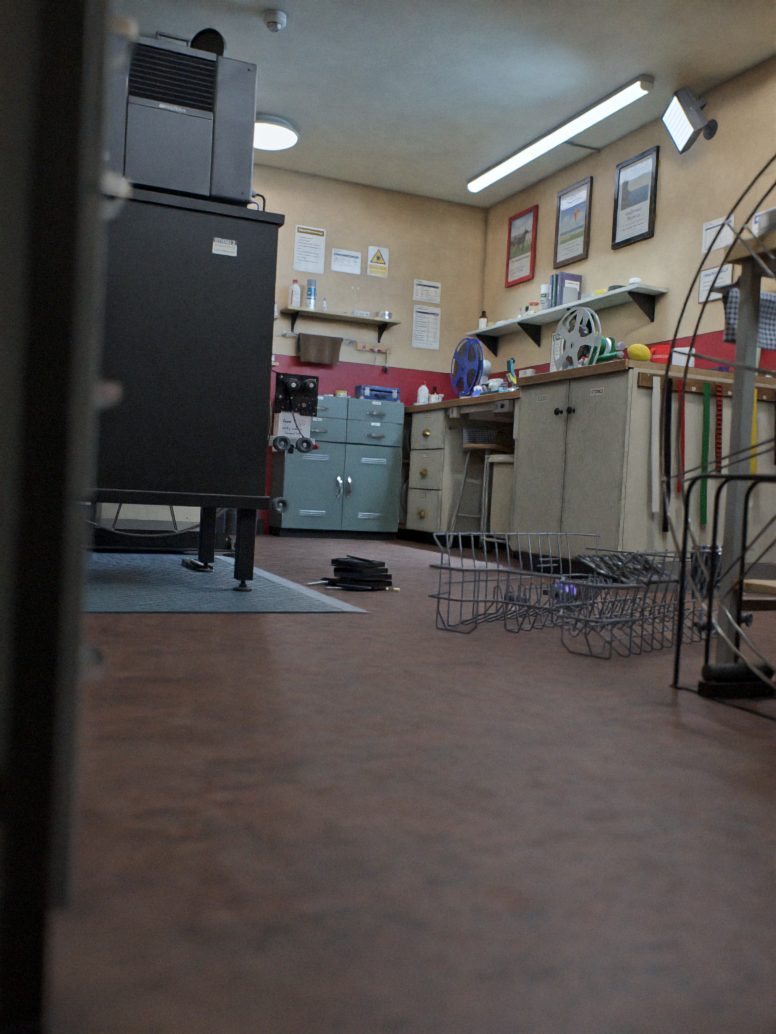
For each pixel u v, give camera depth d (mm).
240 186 2803
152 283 2650
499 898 793
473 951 698
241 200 2808
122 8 4080
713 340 4468
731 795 1112
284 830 920
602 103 4711
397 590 3129
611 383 3710
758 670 1700
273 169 6029
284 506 4188
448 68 4482
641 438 3642
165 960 661
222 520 5441
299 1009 608
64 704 598
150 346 2656
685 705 1598
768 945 734
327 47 4337
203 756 1150
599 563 2103
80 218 544
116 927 705
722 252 4436
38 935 553
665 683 1785
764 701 1668
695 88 4549
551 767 1186
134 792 1006
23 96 570
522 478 4313
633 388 3616
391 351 6393
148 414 2663
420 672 1758
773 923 774
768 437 3895
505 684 1691
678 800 1082
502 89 4681
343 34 4203
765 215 1814
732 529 1872
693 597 2323
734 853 926
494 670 1820
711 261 4503
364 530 6073
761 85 4247
